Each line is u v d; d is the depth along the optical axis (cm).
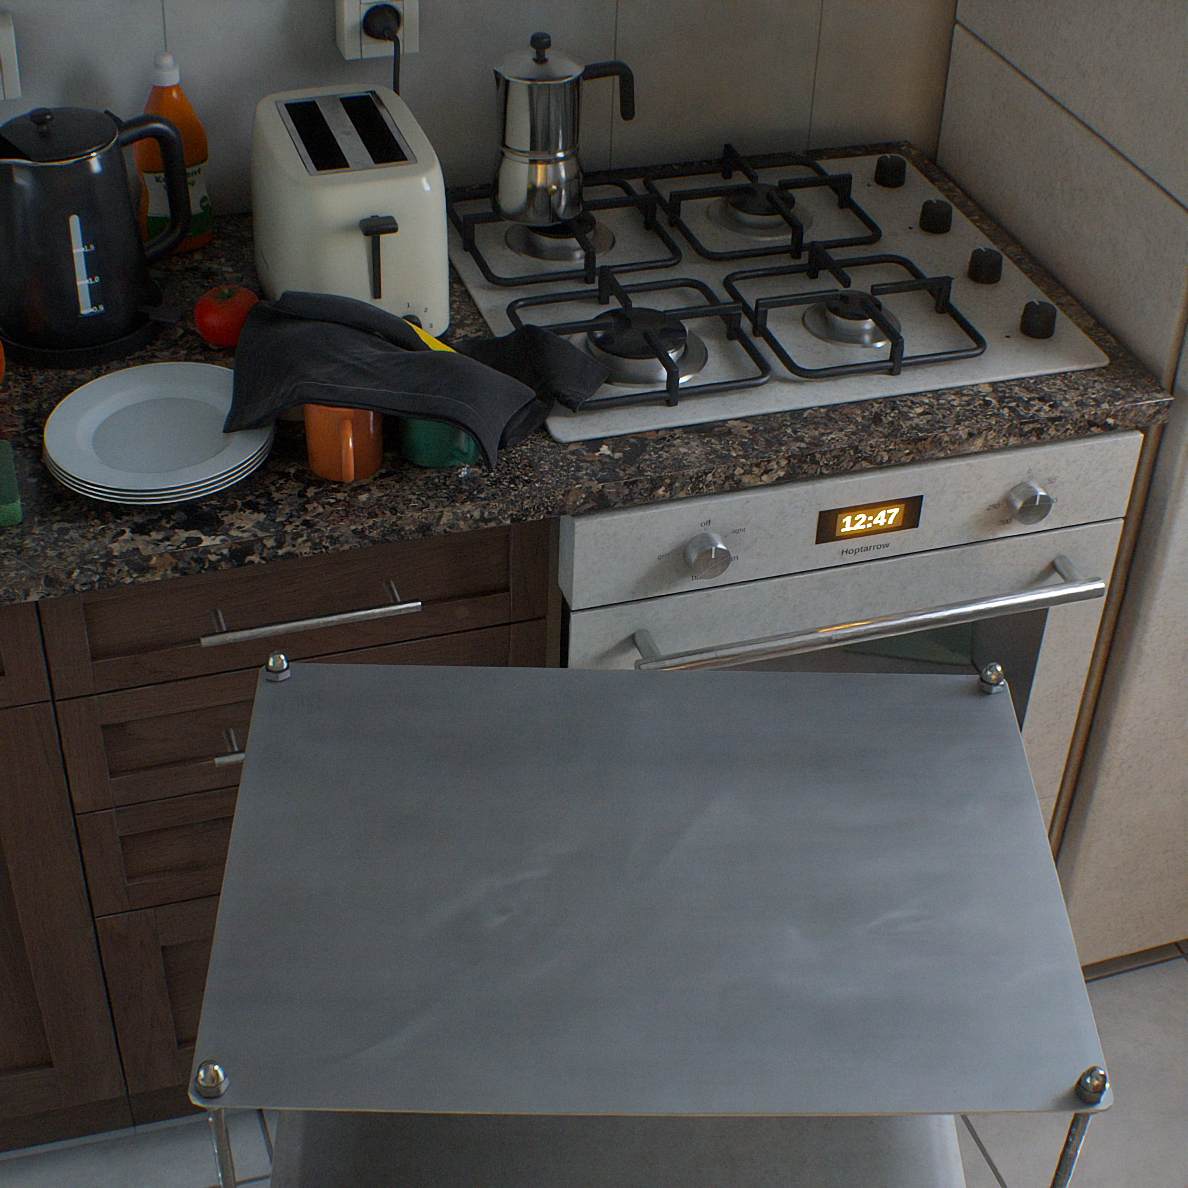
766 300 200.2
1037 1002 136.1
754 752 155.6
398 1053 130.7
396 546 183.7
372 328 185.5
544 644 196.7
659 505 186.1
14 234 188.1
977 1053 132.4
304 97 201.7
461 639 192.9
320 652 188.4
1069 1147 133.0
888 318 206.1
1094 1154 234.3
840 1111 128.2
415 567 186.9
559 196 209.1
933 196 230.4
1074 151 212.1
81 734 185.2
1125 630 219.8
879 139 242.8
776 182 231.4
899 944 140.1
